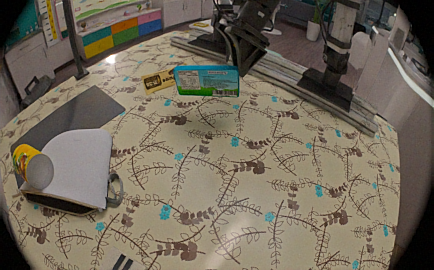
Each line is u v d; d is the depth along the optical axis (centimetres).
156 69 70.4
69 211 31.1
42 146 42.0
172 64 73.3
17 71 163.0
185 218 34.1
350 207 35.1
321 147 47.4
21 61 162.4
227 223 33.8
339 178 40.7
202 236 31.8
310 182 40.1
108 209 33.6
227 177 40.7
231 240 31.5
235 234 32.3
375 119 58.3
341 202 36.2
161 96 58.7
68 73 247.6
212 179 40.2
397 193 36.1
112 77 66.6
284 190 38.8
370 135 51.2
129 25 288.8
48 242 25.5
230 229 33.0
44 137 44.3
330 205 35.9
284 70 74.0
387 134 52.9
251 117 53.9
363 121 51.0
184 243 30.7
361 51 287.5
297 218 34.3
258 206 36.3
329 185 39.4
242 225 33.5
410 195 68.5
